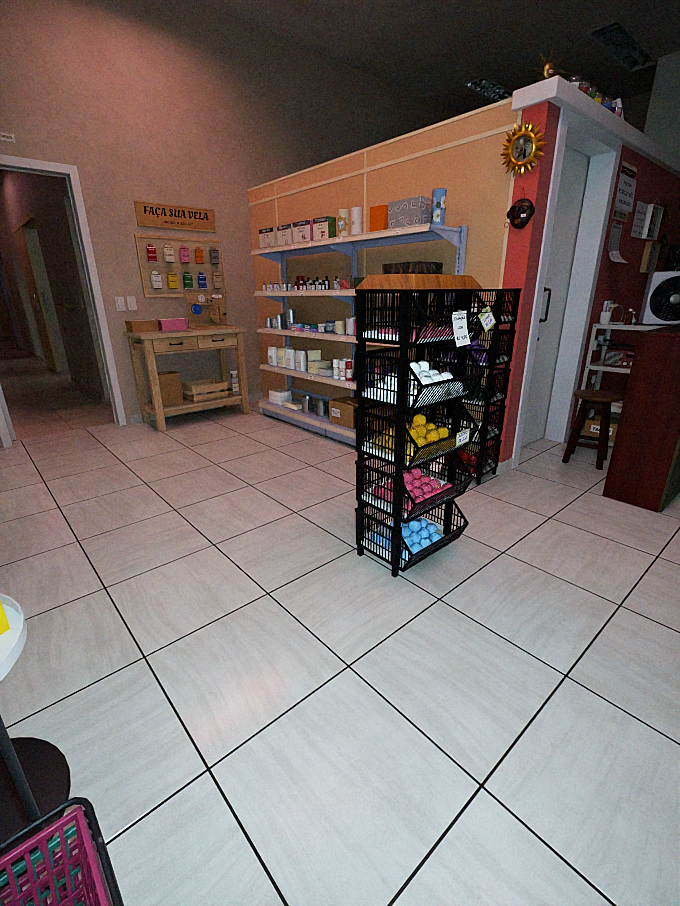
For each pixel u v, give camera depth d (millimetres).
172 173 3856
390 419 1659
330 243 3099
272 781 1102
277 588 1824
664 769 1119
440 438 1825
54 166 3304
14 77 3047
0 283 9848
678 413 2227
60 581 1884
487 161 2512
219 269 4336
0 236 8357
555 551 2059
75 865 698
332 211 3531
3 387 5909
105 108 3426
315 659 1468
